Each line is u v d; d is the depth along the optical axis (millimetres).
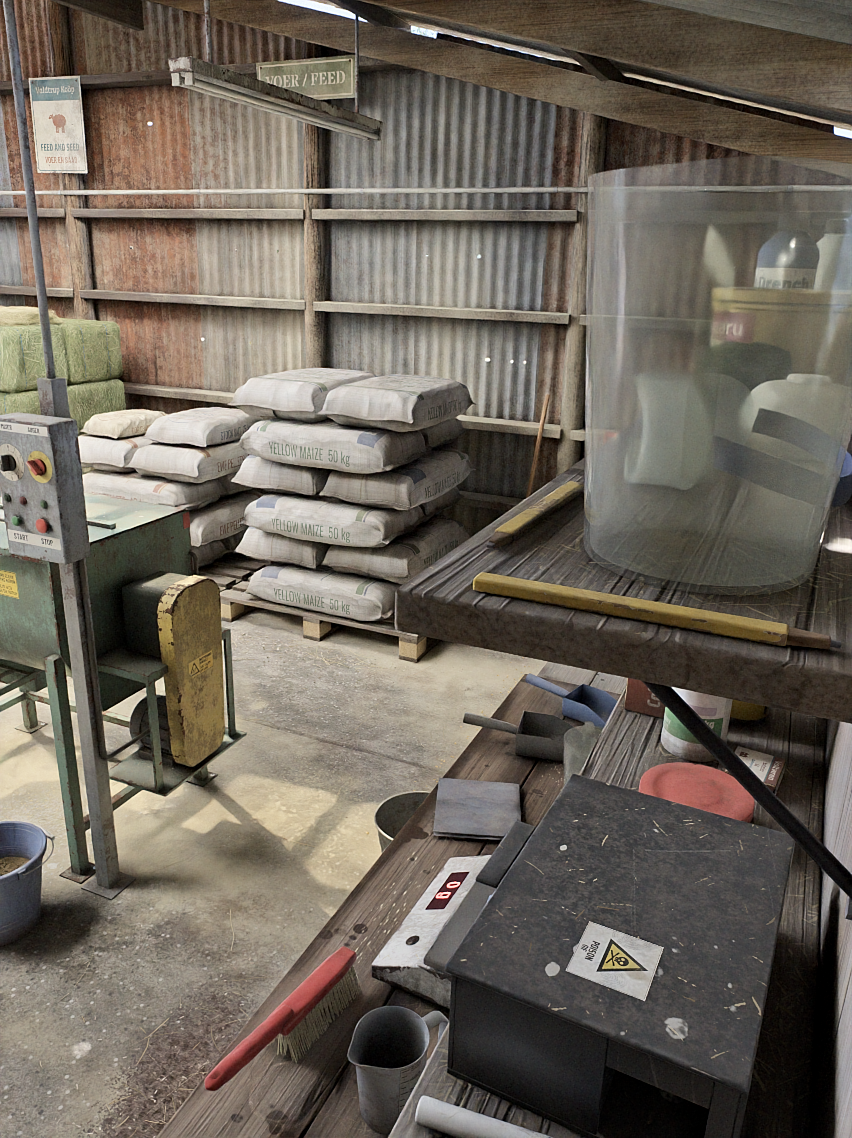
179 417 4892
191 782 3252
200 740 2767
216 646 2764
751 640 366
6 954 2437
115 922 2566
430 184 4782
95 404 5553
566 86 4170
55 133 5502
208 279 5542
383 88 4740
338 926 1390
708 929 586
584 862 648
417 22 4532
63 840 2918
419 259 4941
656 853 661
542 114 4450
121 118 5459
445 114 4642
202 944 2493
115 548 2641
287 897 2687
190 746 2723
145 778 2728
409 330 5111
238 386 5703
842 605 410
